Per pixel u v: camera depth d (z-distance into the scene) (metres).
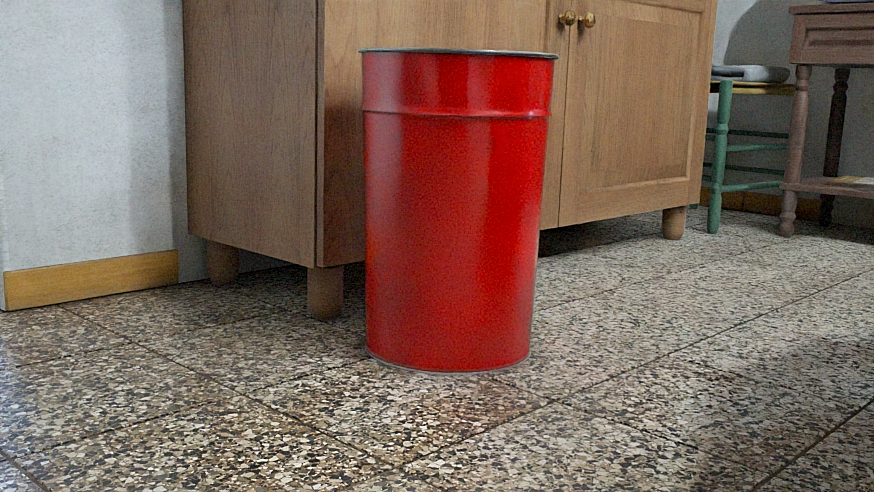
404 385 1.233
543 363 1.349
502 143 1.223
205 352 1.350
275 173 1.541
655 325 1.584
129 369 1.263
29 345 1.356
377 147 1.269
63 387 1.183
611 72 2.039
